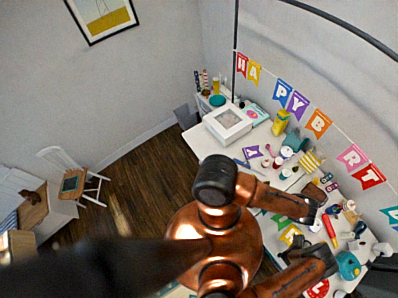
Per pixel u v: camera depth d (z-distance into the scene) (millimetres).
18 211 1126
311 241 955
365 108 638
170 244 143
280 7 630
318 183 1093
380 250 841
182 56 1458
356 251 922
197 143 1216
